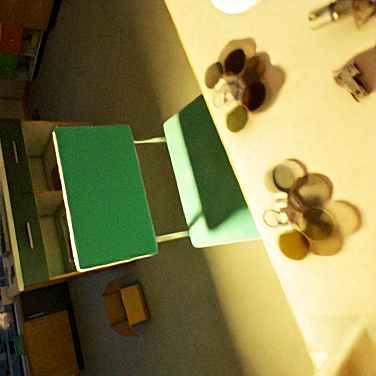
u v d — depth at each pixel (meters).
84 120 2.690
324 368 0.226
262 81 0.375
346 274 0.312
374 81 0.276
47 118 3.712
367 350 0.275
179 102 1.557
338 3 0.268
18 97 4.608
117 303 2.308
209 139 0.804
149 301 2.005
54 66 3.283
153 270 1.926
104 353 2.795
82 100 2.686
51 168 2.404
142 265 2.041
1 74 3.689
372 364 0.269
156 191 1.814
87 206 0.792
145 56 1.782
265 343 1.234
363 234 0.296
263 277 1.213
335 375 0.217
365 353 0.269
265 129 0.378
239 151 0.416
